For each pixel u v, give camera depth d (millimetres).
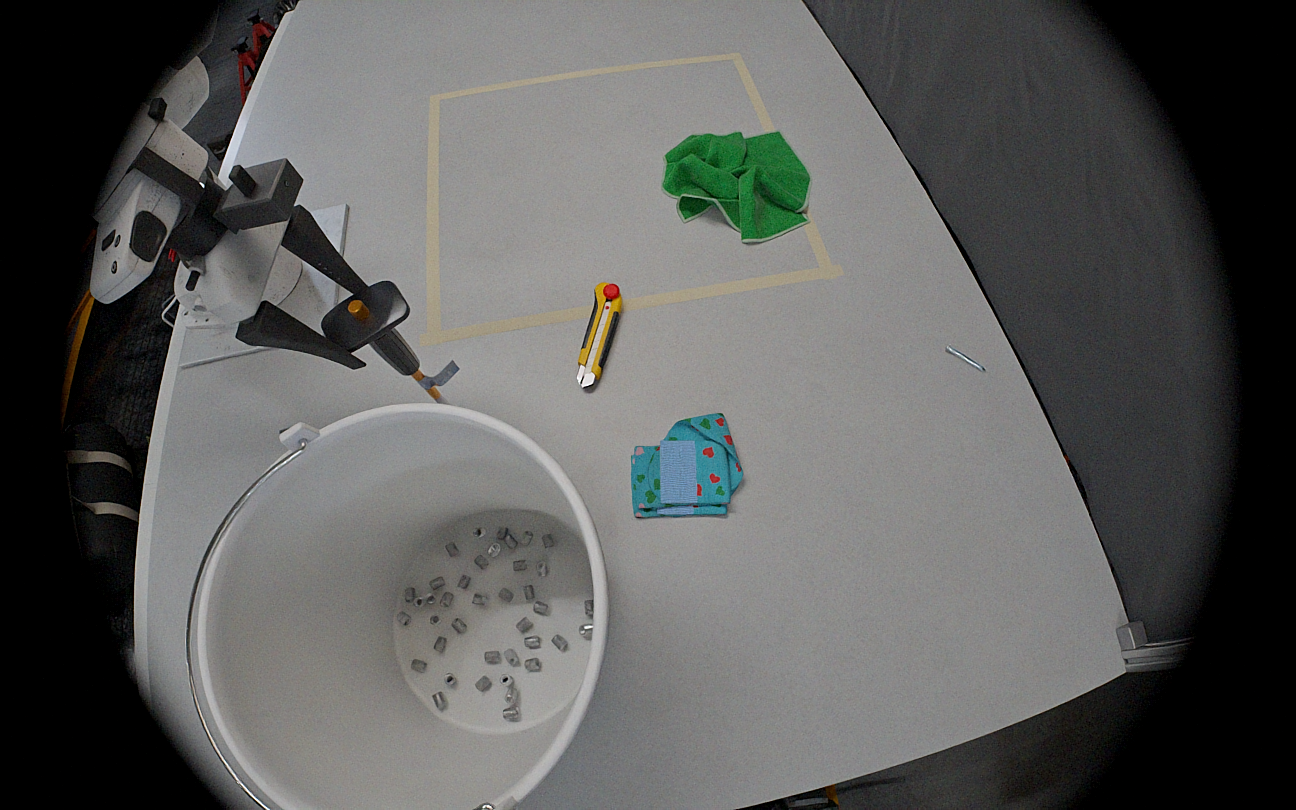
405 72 1029
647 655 578
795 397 708
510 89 990
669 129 932
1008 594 596
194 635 577
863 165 894
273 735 335
